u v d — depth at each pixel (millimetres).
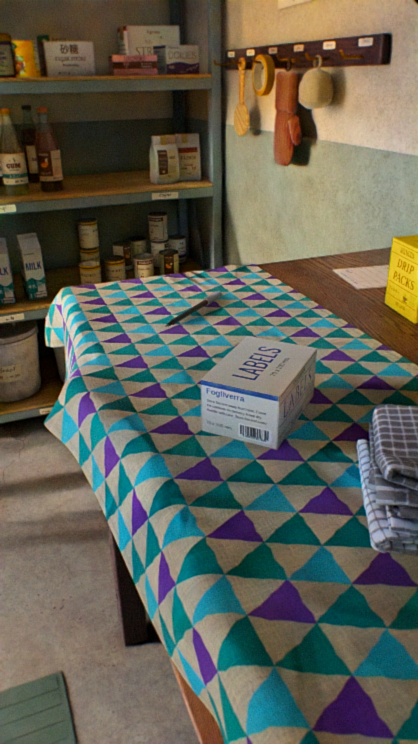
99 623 1517
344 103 1430
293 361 665
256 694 376
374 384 751
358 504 543
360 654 403
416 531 472
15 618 1535
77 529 1834
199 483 574
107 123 2379
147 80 1945
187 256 2685
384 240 1375
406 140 1250
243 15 1838
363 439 639
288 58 1531
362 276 1146
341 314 974
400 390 736
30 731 1264
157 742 1244
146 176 2349
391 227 1343
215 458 612
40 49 1910
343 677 388
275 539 504
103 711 1307
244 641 407
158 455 615
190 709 1112
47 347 2681
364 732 355
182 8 2300
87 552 1744
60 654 1437
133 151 2460
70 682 1370
